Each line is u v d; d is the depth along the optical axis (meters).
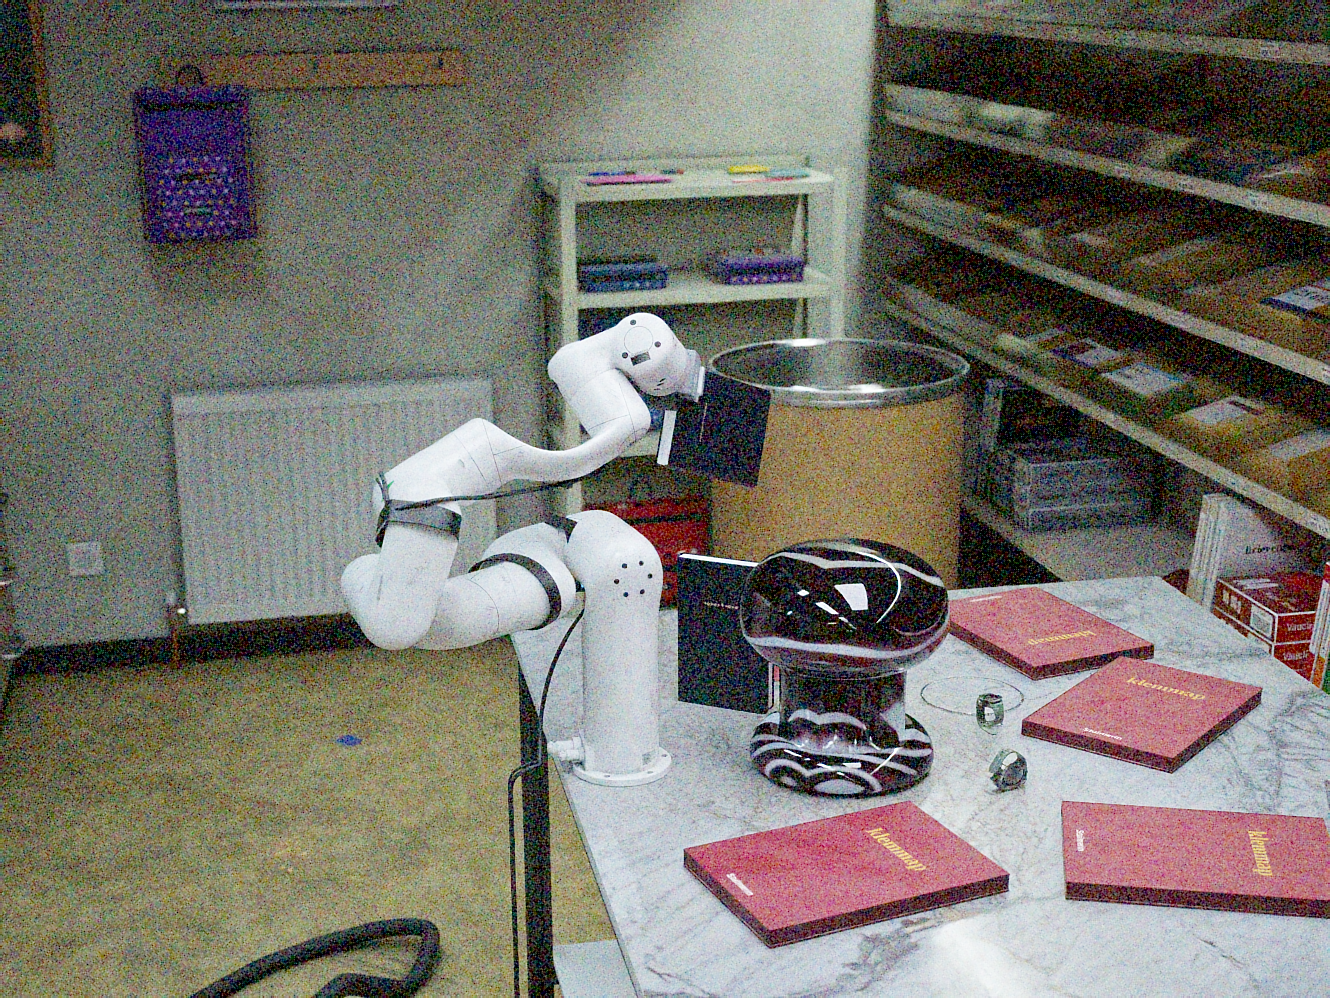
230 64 4.689
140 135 4.520
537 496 5.169
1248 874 2.090
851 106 5.078
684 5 4.911
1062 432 4.511
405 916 3.705
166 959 3.554
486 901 3.761
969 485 4.718
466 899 3.769
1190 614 2.978
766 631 2.307
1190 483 4.283
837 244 4.800
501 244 4.968
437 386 4.927
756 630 2.323
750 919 2.023
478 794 4.242
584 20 4.865
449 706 4.742
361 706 4.747
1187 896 2.060
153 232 4.582
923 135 5.143
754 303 5.145
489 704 4.752
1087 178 4.686
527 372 5.073
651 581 2.330
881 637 2.263
